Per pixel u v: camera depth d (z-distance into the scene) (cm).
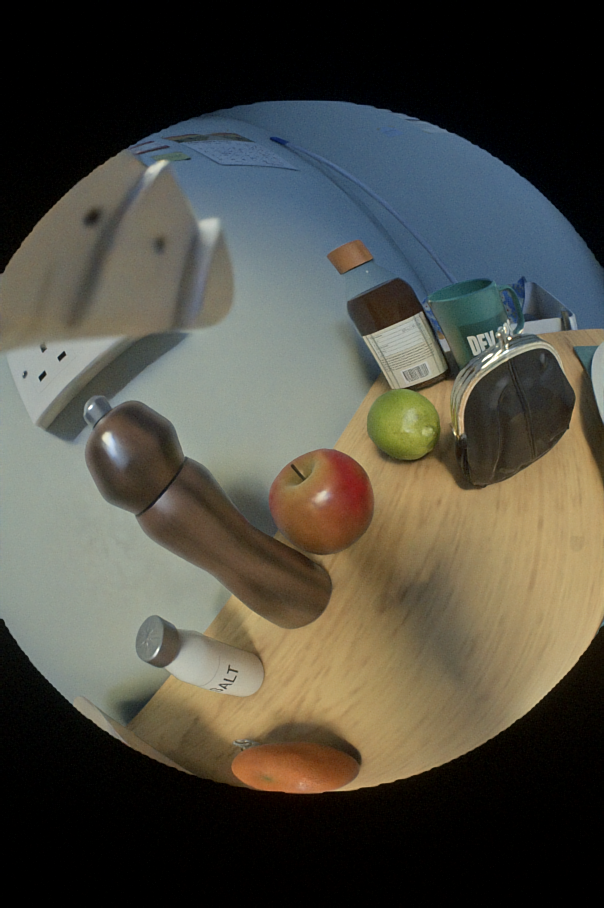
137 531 17.9
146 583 17.4
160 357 20.3
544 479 10.8
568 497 8.5
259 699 10.0
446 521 14.5
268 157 30.1
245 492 25.4
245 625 16.6
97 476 8.3
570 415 9.2
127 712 8.5
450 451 18.6
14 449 9.7
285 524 16.1
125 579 16.2
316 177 42.4
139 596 16.6
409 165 34.9
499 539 10.9
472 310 15.8
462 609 9.4
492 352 10.1
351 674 9.7
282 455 28.8
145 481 9.1
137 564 17.3
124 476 8.4
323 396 33.7
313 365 33.0
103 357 14.3
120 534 16.8
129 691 11.1
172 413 21.1
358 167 44.9
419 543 14.6
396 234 65.1
